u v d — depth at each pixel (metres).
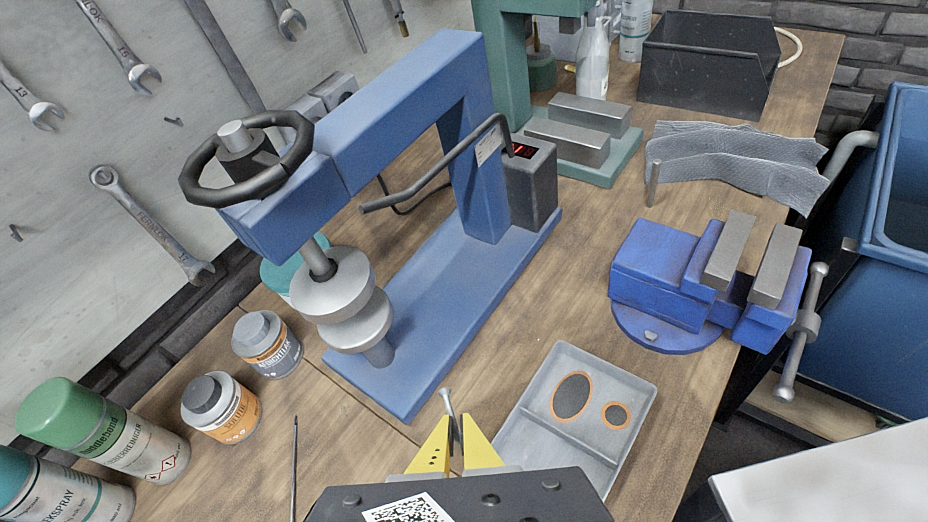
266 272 0.656
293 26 0.630
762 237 0.612
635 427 0.481
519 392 0.542
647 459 0.464
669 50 0.767
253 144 0.317
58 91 0.443
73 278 0.518
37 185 0.457
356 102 0.409
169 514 0.525
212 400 0.523
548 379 0.541
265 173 0.295
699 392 0.497
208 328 0.721
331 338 0.482
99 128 0.486
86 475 0.496
